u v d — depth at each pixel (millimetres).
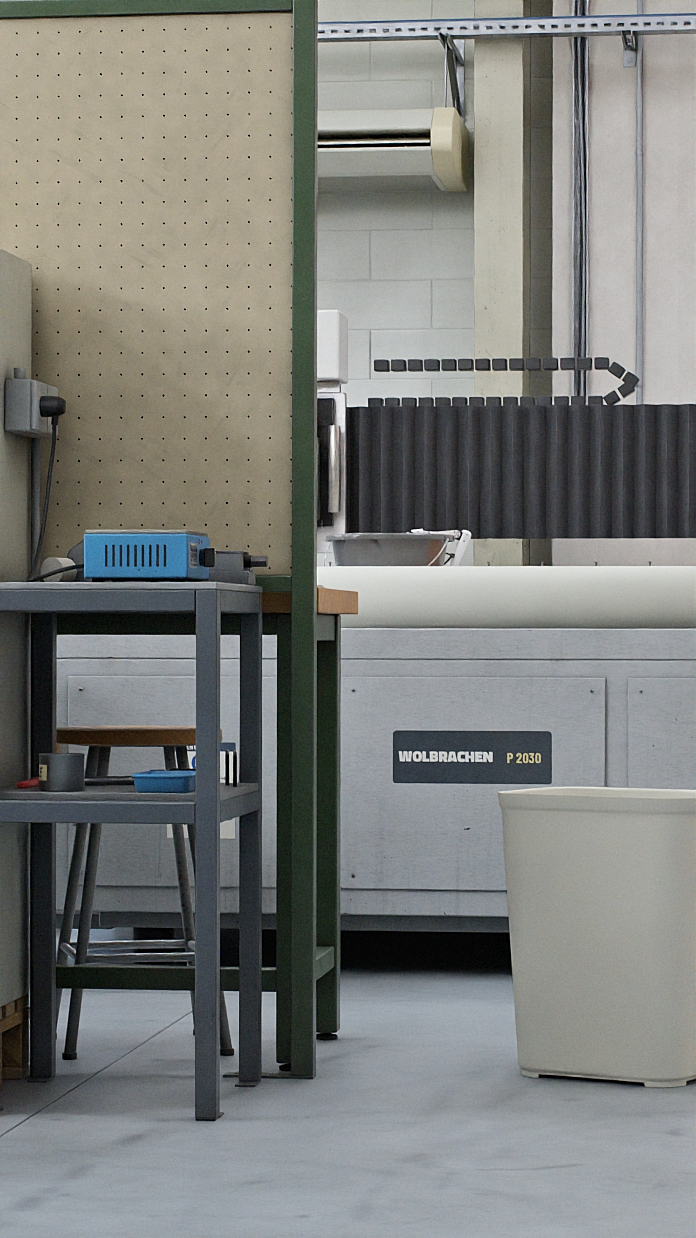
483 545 12282
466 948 7845
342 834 7188
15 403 5379
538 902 5537
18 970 5493
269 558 5565
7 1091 5382
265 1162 4663
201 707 5062
